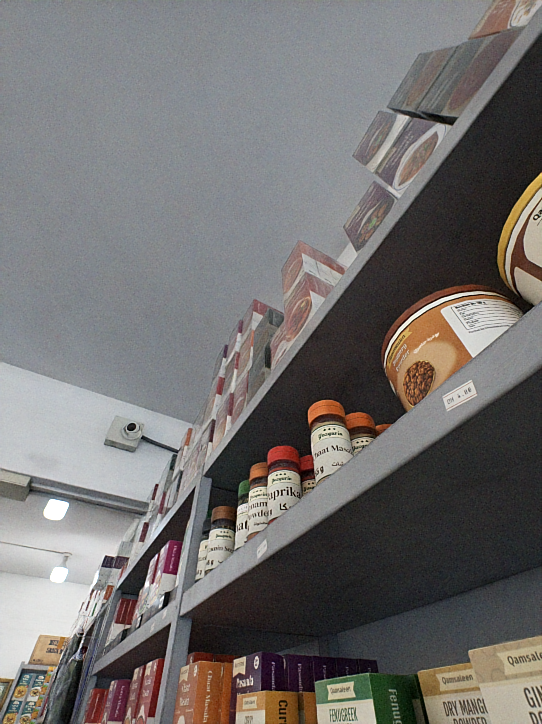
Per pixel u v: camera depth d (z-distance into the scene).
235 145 1.057
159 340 1.570
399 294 0.418
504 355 0.189
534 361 0.172
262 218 1.209
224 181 1.127
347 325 0.448
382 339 0.465
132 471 1.607
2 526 2.919
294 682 0.363
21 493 1.389
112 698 0.774
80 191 1.139
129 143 1.048
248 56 0.915
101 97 0.969
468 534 0.310
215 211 1.191
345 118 1.013
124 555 1.780
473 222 0.360
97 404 1.756
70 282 1.366
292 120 1.015
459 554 0.344
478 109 0.298
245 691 0.364
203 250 1.286
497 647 0.146
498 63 0.295
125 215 1.195
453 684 0.186
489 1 0.842
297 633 0.600
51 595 3.812
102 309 1.454
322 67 0.932
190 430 1.151
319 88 0.964
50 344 1.577
